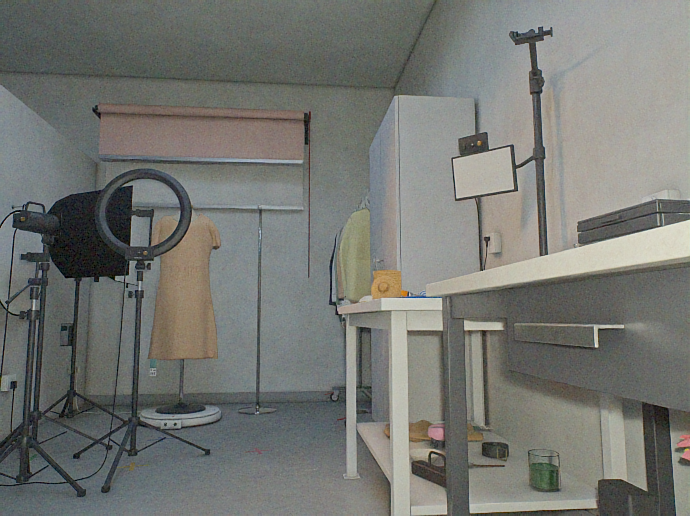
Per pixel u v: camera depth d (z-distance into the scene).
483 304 0.988
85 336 4.124
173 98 4.465
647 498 0.902
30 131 3.218
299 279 4.398
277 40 3.866
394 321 1.314
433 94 3.412
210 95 4.501
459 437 1.158
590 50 1.634
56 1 3.384
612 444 1.335
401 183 2.513
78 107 4.374
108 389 4.145
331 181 4.523
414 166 2.529
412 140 2.543
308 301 4.385
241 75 4.420
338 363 4.352
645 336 0.529
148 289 4.264
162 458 2.550
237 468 2.376
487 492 1.369
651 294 0.520
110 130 4.157
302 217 4.461
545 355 0.733
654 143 1.344
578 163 1.696
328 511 1.842
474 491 1.377
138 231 3.734
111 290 4.234
